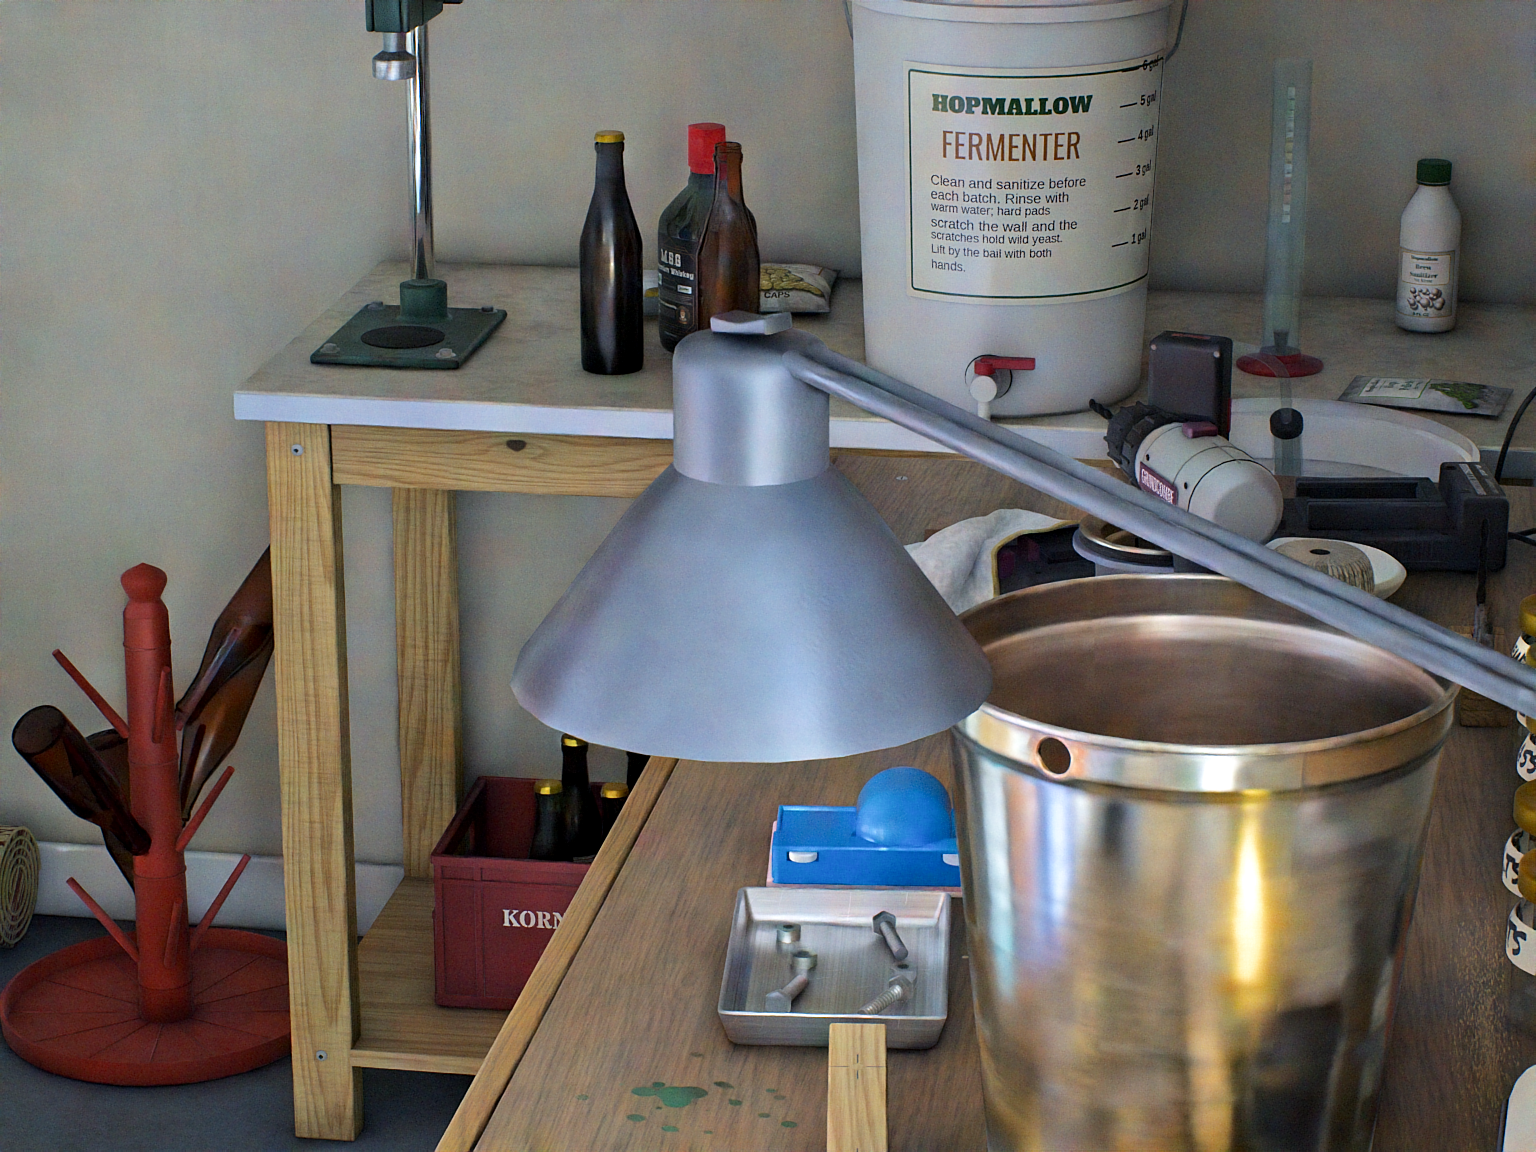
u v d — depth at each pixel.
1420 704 1.668
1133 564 2.444
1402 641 1.096
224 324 4.164
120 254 4.159
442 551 4.128
